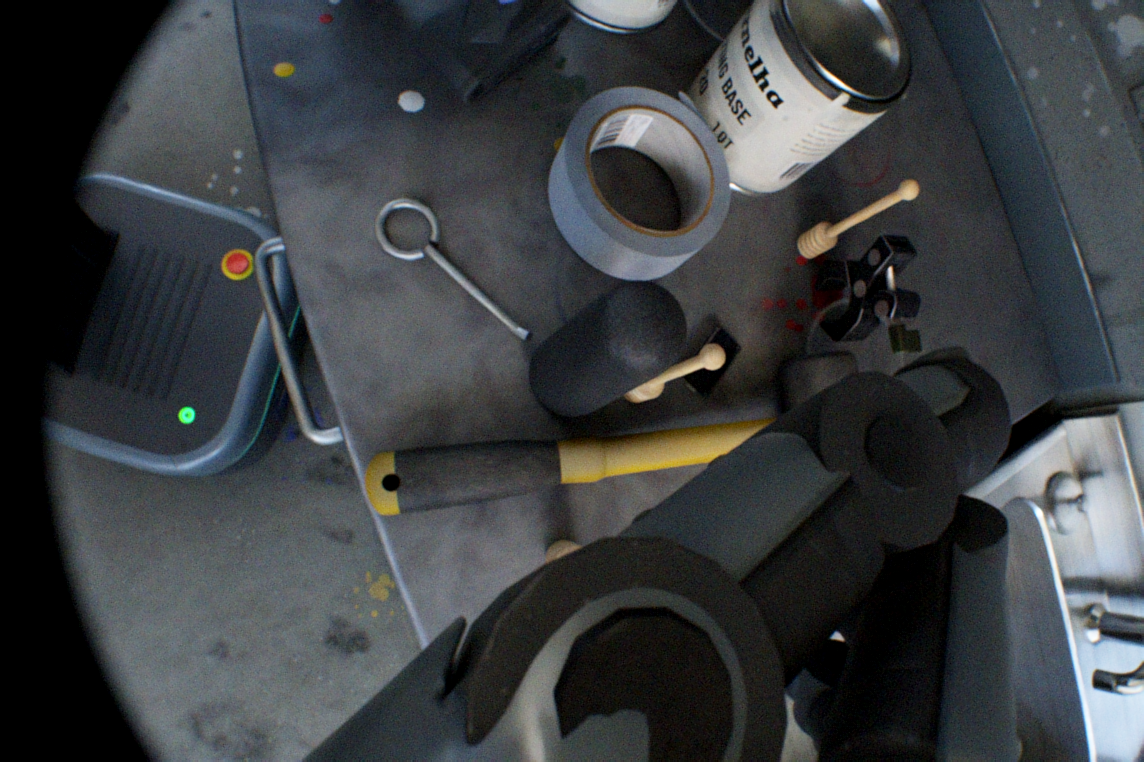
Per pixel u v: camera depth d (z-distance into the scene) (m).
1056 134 0.514
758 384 0.405
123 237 0.715
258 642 0.930
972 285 0.525
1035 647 0.591
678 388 0.377
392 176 0.315
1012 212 0.560
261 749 0.901
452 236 0.326
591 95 0.377
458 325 0.322
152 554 0.871
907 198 0.346
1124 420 0.536
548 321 0.345
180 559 0.892
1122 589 0.568
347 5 0.313
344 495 1.029
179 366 0.738
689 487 0.052
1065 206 0.517
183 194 0.764
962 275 0.521
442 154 0.329
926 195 0.513
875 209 0.370
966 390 0.066
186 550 0.898
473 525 0.312
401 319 0.309
